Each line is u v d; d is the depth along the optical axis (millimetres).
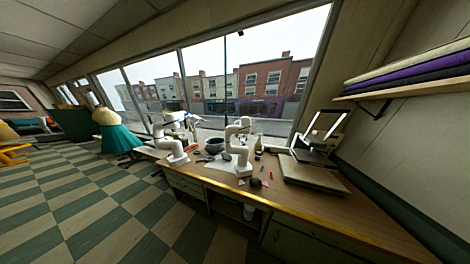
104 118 1284
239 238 760
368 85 436
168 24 899
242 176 580
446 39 341
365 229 340
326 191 473
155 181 1329
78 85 2419
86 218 875
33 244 705
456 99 302
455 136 293
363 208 414
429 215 311
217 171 639
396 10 457
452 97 309
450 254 269
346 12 511
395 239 315
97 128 2921
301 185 515
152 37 1020
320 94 685
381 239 314
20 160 1727
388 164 432
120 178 1372
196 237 761
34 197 1064
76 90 2524
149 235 767
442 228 286
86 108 2806
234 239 754
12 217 871
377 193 451
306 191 495
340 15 522
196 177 579
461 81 206
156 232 787
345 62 582
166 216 904
